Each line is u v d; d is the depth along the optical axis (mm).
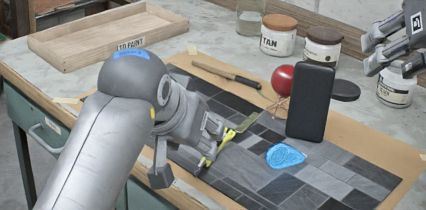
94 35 1233
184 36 1271
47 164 2184
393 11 1128
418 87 1108
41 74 1066
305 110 866
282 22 1180
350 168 832
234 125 930
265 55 1201
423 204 758
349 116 983
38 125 1070
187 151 854
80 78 1059
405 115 997
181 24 1267
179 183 786
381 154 875
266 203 750
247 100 1015
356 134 927
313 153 866
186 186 781
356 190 783
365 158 863
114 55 506
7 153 2227
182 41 1244
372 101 1039
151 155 843
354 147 891
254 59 1178
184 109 588
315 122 871
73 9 3526
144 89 491
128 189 900
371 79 1127
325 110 856
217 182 788
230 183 788
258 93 1041
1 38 2718
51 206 414
